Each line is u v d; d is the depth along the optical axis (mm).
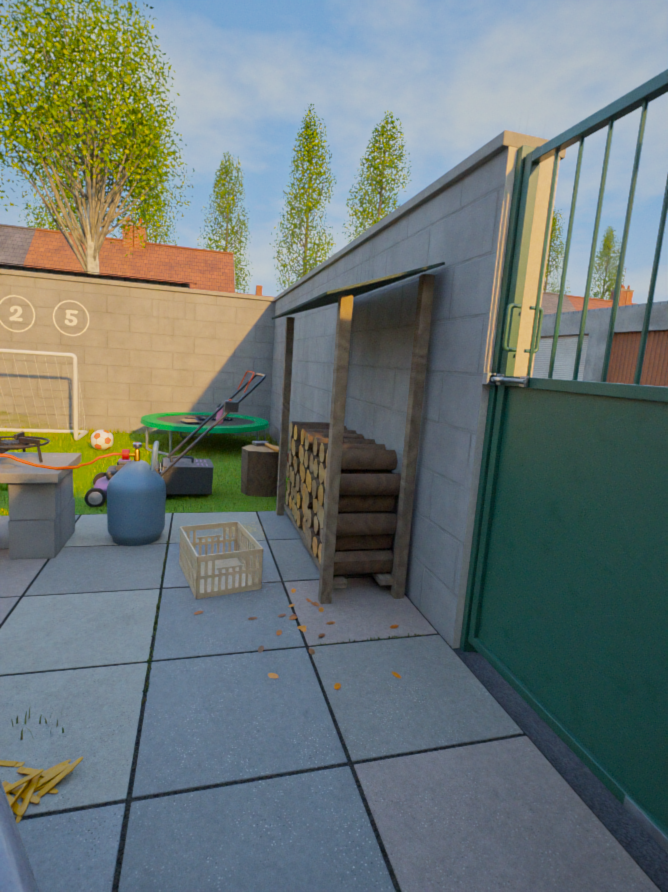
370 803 1190
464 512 1824
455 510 1886
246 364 6439
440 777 1280
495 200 1678
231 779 1231
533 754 1380
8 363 5713
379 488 2202
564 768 1343
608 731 1245
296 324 5014
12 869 308
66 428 5958
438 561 2007
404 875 1027
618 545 1229
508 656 1643
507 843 1112
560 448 1432
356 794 1213
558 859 1083
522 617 1578
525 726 1494
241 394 6487
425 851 1081
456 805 1201
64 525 2592
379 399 2696
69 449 4988
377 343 2746
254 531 3000
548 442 1481
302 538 2747
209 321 6227
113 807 1135
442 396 2007
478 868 1052
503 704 1587
